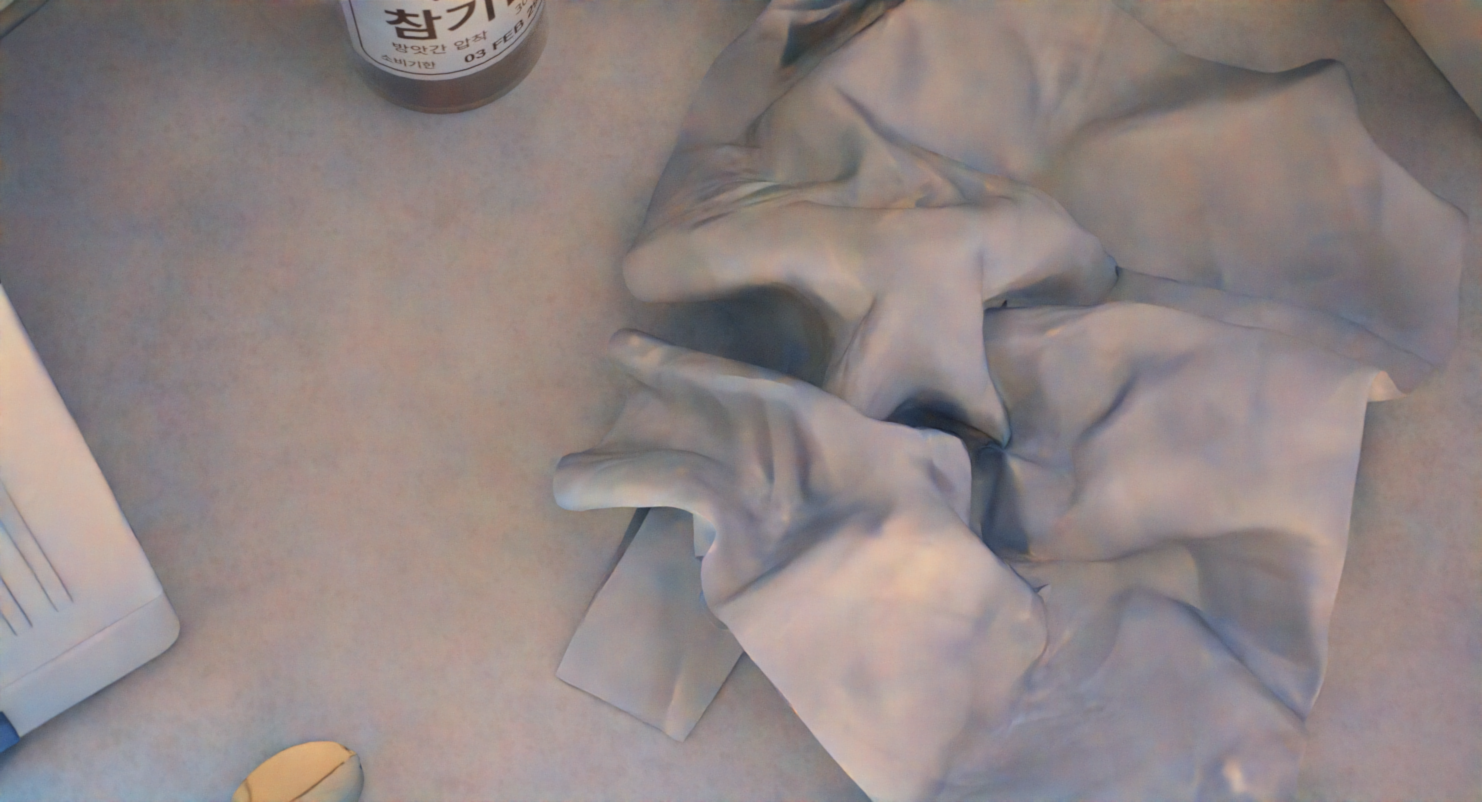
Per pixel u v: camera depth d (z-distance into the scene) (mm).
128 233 1011
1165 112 987
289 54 1032
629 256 953
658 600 952
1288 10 1024
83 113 1027
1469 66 972
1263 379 909
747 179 973
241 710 954
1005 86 993
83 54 1035
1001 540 950
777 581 889
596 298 997
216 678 958
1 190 1018
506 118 1021
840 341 936
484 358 991
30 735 953
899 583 898
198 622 964
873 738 901
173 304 1002
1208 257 985
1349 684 944
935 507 897
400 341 994
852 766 901
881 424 899
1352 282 974
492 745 947
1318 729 940
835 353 936
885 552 892
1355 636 950
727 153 990
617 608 950
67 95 1029
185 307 1001
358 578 967
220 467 982
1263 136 977
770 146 984
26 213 1015
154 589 911
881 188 956
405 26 969
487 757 946
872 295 918
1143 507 919
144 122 1025
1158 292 965
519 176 1013
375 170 1016
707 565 894
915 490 894
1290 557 916
